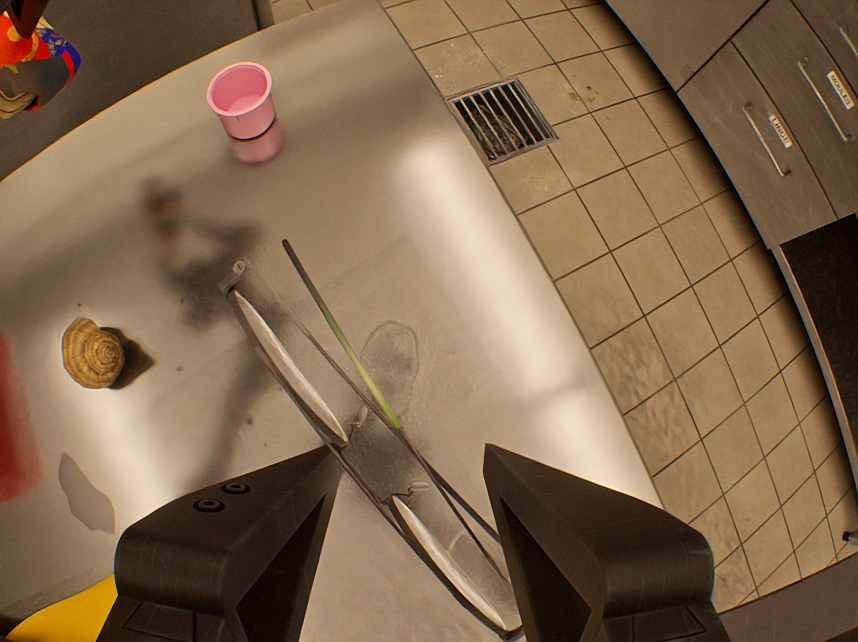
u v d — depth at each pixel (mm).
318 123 380
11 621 283
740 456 1365
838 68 785
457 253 380
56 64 219
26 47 195
